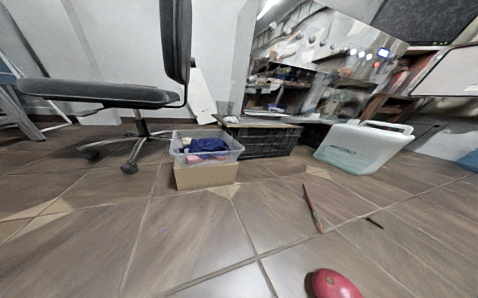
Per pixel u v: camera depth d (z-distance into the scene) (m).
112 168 0.598
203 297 0.236
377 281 0.278
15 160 0.598
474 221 0.463
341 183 0.629
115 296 0.229
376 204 0.507
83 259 0.275
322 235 0.368
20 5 0.770
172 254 0.296
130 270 0.264
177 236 0.334
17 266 0.256
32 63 0.990
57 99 0.438
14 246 0.287
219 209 0.425
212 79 1.429
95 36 1.001
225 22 1.175
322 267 0.294
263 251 0.316
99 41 1.022
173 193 0.478
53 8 0.809
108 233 0.328
